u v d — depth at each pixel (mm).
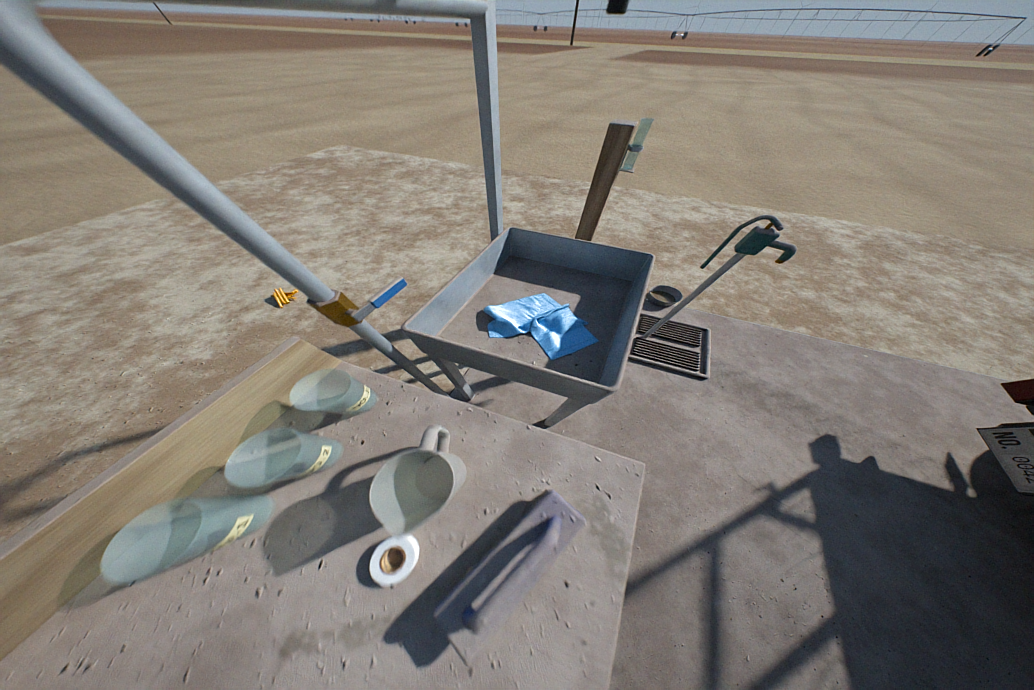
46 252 2046
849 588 914
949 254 2363
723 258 2230
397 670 269
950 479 1149
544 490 377
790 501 1080
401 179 3158
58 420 1218
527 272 925
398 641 282
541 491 376
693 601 883
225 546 328
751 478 1132
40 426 1199
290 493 366
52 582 275
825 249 2365
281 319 1657
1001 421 1331
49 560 265
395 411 447
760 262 2205
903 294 1976
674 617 858
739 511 1053
